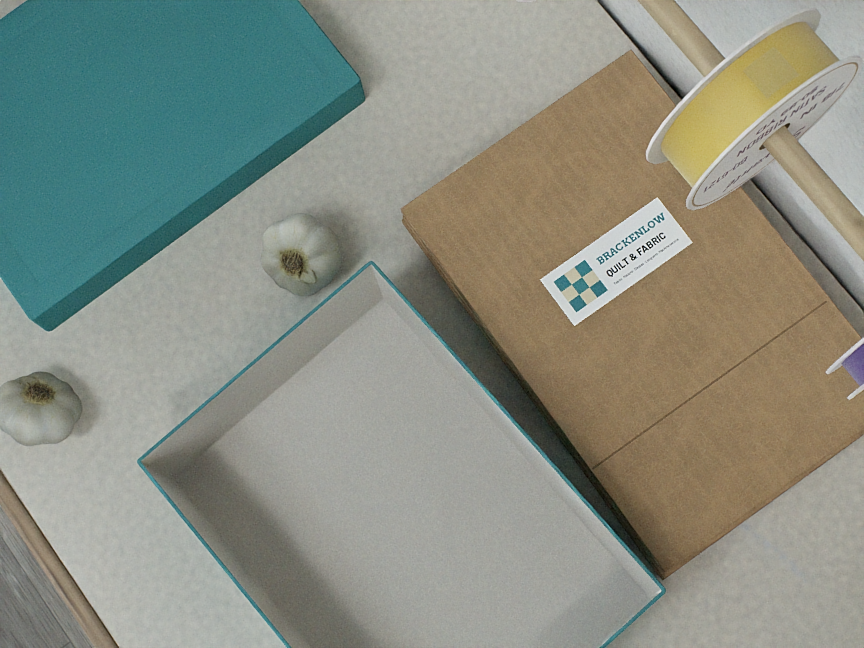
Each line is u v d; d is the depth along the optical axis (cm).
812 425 81.2
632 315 83.3
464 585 83.2
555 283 84.0
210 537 80.8
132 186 87.1
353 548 84.1
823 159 77.5
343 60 87.9
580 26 90.6
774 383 81.9
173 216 86.5
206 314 88.1
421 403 85.7
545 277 84.2
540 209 85.1
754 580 82.4
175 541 85.1
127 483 86.1
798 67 51.9
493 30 90.9
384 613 83.2
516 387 85.8
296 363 85.3
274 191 89.5
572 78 89.8
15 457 86.9
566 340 83.3
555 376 82.9
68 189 87.4
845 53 67.6
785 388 81.8
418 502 84.5
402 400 85.9
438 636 82.7
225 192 88.2
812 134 76.7
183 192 86.7
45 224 87.0
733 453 81.2
